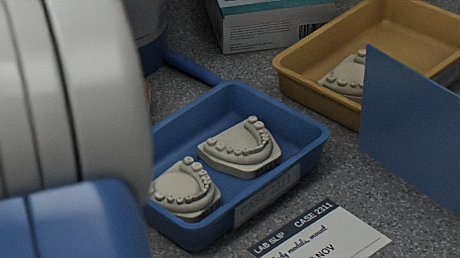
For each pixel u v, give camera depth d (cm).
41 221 36.0
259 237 104.2
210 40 130.6
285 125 113.0
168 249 104.2
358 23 126.0
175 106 121.3
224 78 124.4
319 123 110.0
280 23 125.8
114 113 35.9
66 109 35.8
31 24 36.3
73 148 36.1
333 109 114.9
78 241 36.0
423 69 121.2
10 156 35.7
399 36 126.4
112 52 35.9
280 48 127.8
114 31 36.2
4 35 36.1
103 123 35.9
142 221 37.0
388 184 108.1
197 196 105.3
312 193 108.2
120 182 36.6
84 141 36.0
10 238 35.9
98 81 35.8
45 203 36.1
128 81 35.9
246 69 125.3
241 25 125.7
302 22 125.9
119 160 36.5
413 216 104.4
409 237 102.4
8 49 35.9
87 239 36.0
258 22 125.6
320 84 119.1
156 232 106.1
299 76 116.4
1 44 36.0
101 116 35.9
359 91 116.5
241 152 110.3
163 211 102.3
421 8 124.5
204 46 129.8
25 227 36.0
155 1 121.6
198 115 115.3
